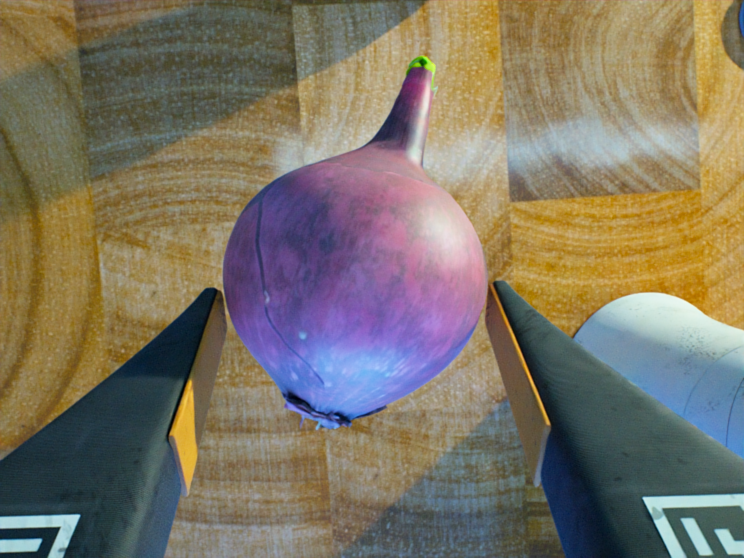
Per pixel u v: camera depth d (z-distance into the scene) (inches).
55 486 4.46
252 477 19.87
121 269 19.19
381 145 7.03
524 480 20.62
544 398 5.30
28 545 4.05
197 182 19.23
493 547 20.65
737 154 20.61
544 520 20.75
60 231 18.98
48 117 18.77
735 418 13.39
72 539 4.09
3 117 18.67
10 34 18.56
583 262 20.38
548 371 5.54
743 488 4.38
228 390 19.66
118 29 18.80
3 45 18.56
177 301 19.38
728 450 4.73
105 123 18.92
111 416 5.09
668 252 20.60
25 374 19.12
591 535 4.23
